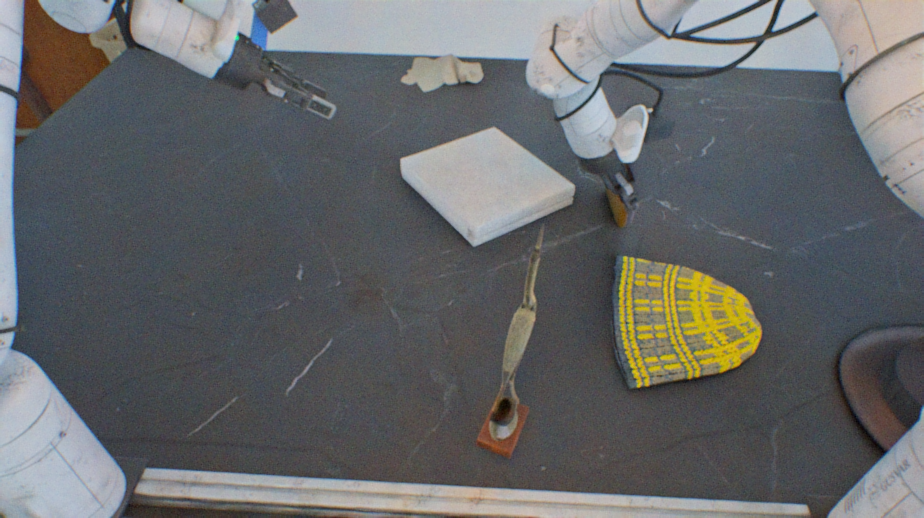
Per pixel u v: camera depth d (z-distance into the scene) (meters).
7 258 0.453
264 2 0.800
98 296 0.903
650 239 1.021
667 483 0.697
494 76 1.468
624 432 0.746
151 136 1.242
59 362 0.811
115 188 1.106
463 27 1.498
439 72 1.432
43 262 0.956
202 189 1.107
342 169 1.162
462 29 1.501
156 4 0.740
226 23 0.754
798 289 0.937
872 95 0.466
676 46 1.503
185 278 0.935
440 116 1.319
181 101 1.353
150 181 1.124
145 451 0.716
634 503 0.647
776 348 0.849
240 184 1.121
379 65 1.504
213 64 0.791
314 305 0.896
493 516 0.640
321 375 0.803
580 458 0.719
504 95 1.396
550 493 0.654
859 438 0.744
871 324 0.885
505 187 1.057
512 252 0.991
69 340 0.840
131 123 1.279
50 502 0.555
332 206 1.075
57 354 0.821
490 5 1.457
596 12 0.674
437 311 0.891
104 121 1.284
